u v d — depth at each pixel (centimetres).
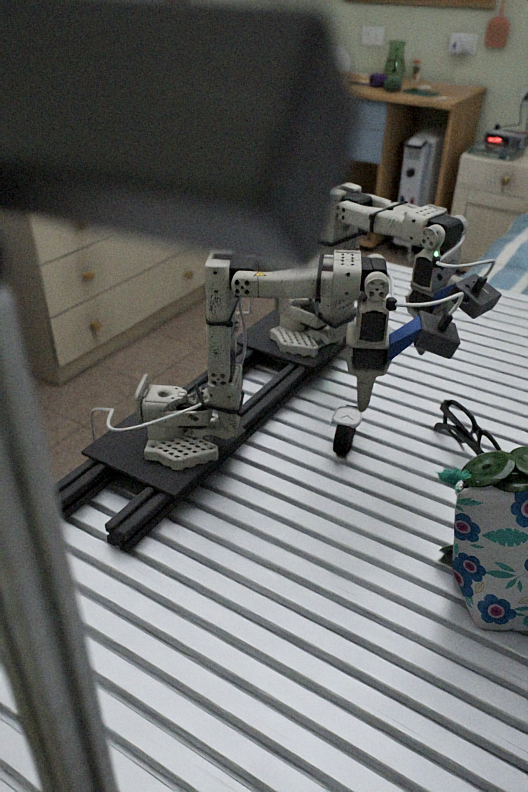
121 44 9.4
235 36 8.8
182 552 76.9
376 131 318.9
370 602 69.9
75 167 9.3
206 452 81.5
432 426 94.7
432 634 66.8
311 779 55.7
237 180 8.5
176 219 9.8
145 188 9.0
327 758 56.9
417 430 93.8
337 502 83.3
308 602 69.8
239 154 8.5
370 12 334.8
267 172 8.4
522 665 64.2
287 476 86.0
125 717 59.7
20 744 57.9
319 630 67.1
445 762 57.4
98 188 9.5
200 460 81.6
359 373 74.2
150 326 283.0
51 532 18.8
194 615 68.6
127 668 63.6
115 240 246.1
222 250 10.7
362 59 347.3
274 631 68.1
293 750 57.5
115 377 254.3
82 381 251.9
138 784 55.2
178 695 61.4
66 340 241.4
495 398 100.4
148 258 264.2
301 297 69.5
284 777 55.7
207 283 70.4
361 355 72.7
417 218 80.5
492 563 64.3
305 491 83.5
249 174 8.4
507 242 211.8
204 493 83.1
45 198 10.9
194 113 8.8
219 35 8.9
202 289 305.9
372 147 323.6
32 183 10.2
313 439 92.0
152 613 68.6
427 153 315.6
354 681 62.6
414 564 74.1
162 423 81.6
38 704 21.5
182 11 9.1
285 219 8.9
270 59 8.6
